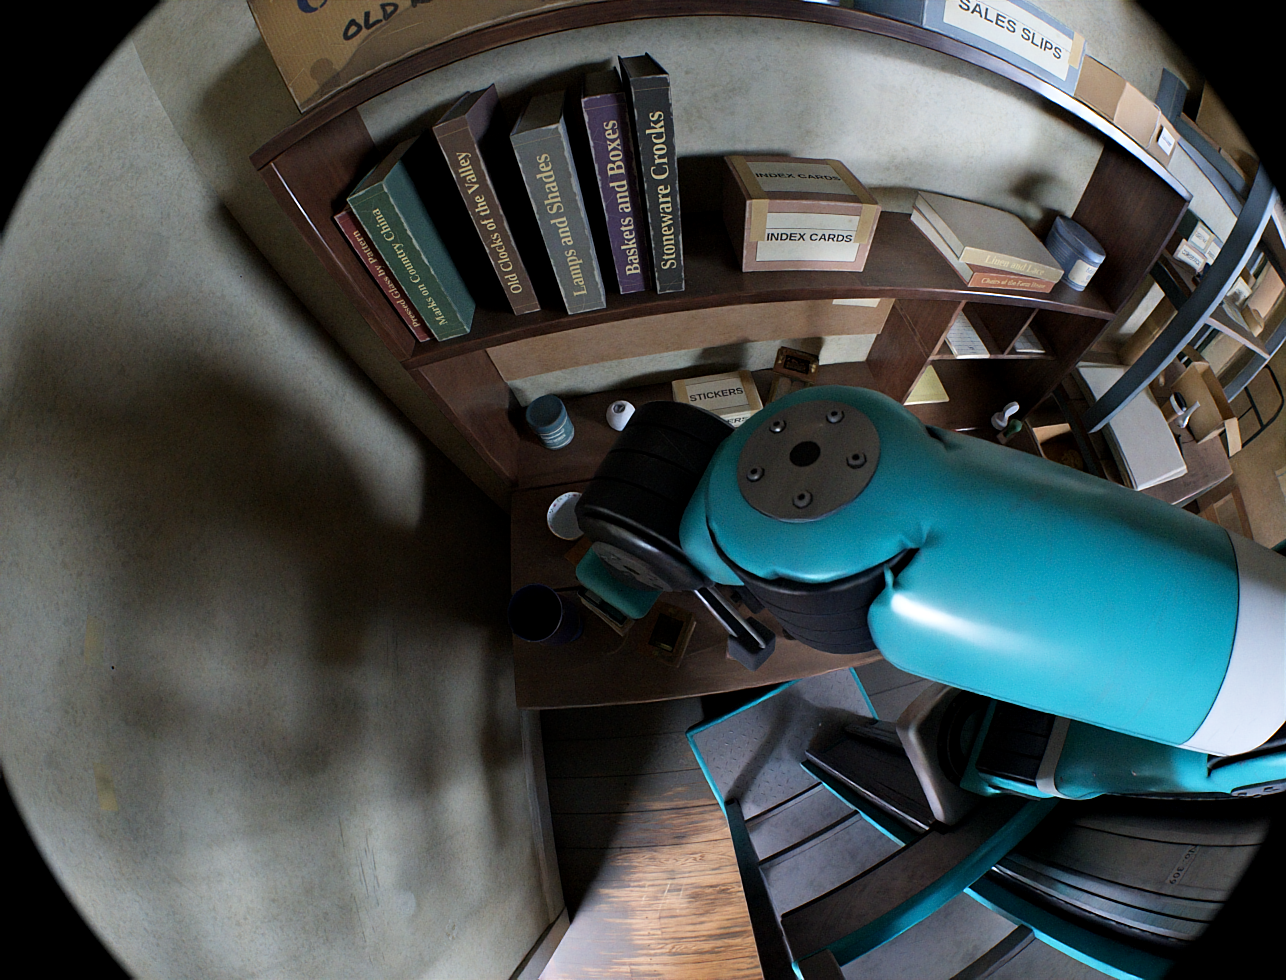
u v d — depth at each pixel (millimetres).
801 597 101
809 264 439
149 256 195
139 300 201
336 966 238
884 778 680
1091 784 134
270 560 443
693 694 642
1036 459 84
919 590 87
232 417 387
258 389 435
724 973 878
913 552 91
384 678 649
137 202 140
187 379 303
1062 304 413
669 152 293
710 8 159
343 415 641
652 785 1216
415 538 847
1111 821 165
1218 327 223
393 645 700
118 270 153
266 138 250
